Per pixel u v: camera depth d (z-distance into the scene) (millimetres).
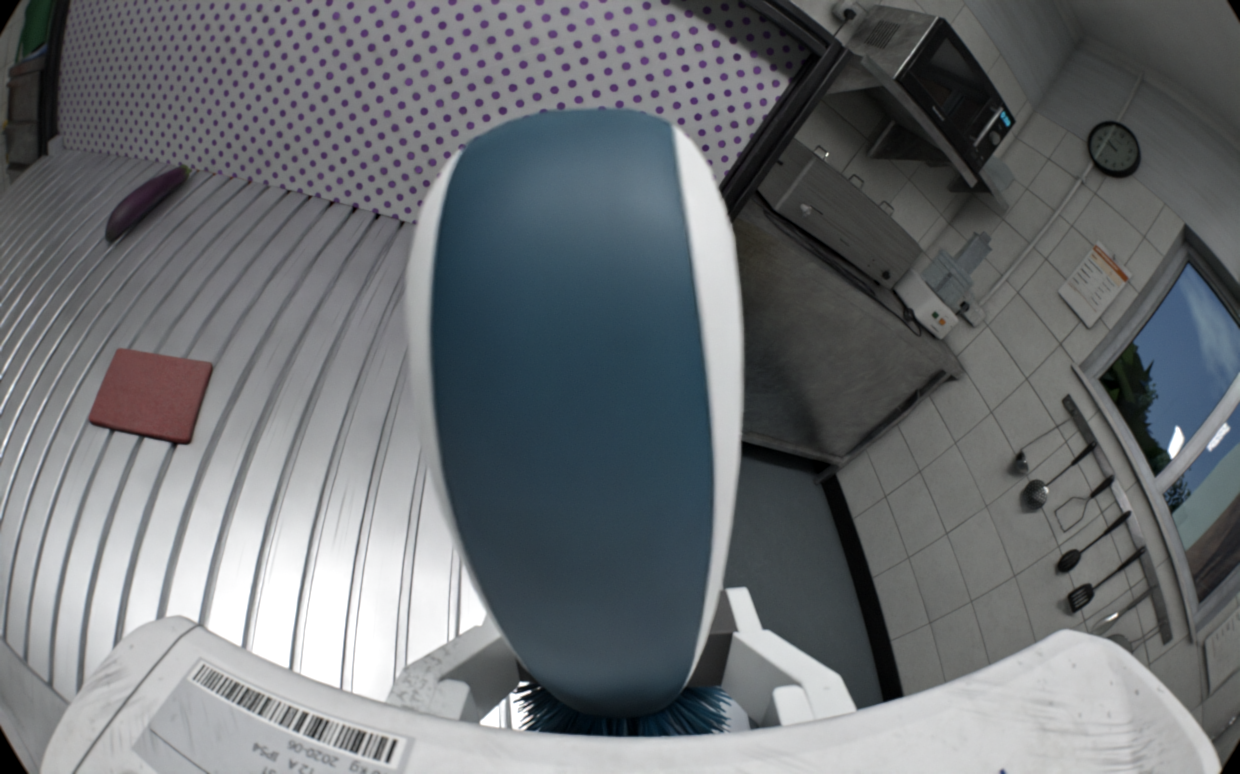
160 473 249
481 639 75
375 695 256
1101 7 459
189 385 304
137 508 212
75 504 158
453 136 566
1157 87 446
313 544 318
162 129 382
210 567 237
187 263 378
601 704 59
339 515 340
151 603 179
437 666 66
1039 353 1166
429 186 618
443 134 561
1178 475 564
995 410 1313
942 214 1615
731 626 82
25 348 147
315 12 367
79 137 265
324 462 362
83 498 170
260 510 296
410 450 422
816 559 1686
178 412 282
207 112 407
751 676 75
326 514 333
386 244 601
